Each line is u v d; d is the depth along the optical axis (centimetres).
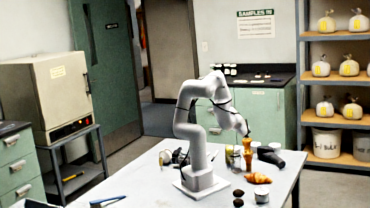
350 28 321.3
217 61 428.6
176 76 650.4
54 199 357.1
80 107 351.1
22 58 343.7
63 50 403.7
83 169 386.9
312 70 347.3
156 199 165.3
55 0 390.2
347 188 323.7
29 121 322.8
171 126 545.4
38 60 311.8
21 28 354.5
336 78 334.6
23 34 356.9
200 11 421.8
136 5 812.4
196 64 441.0
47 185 356.7
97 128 369.1
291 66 387.5
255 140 370.4
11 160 282.6
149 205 160.8
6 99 330.5
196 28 429.9
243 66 412.9
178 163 195.7
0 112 338.3
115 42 453.8
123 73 470.5
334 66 369.0
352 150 371.8
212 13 415.6
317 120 350.1
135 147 475.3
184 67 637.9
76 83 345.1
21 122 299.2
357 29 317.4
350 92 368.3
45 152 387.3
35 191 304.0
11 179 283.0
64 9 402.0
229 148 190.8
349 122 335.8
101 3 428.1
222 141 388.8
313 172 360.4
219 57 426.1
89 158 446.8
